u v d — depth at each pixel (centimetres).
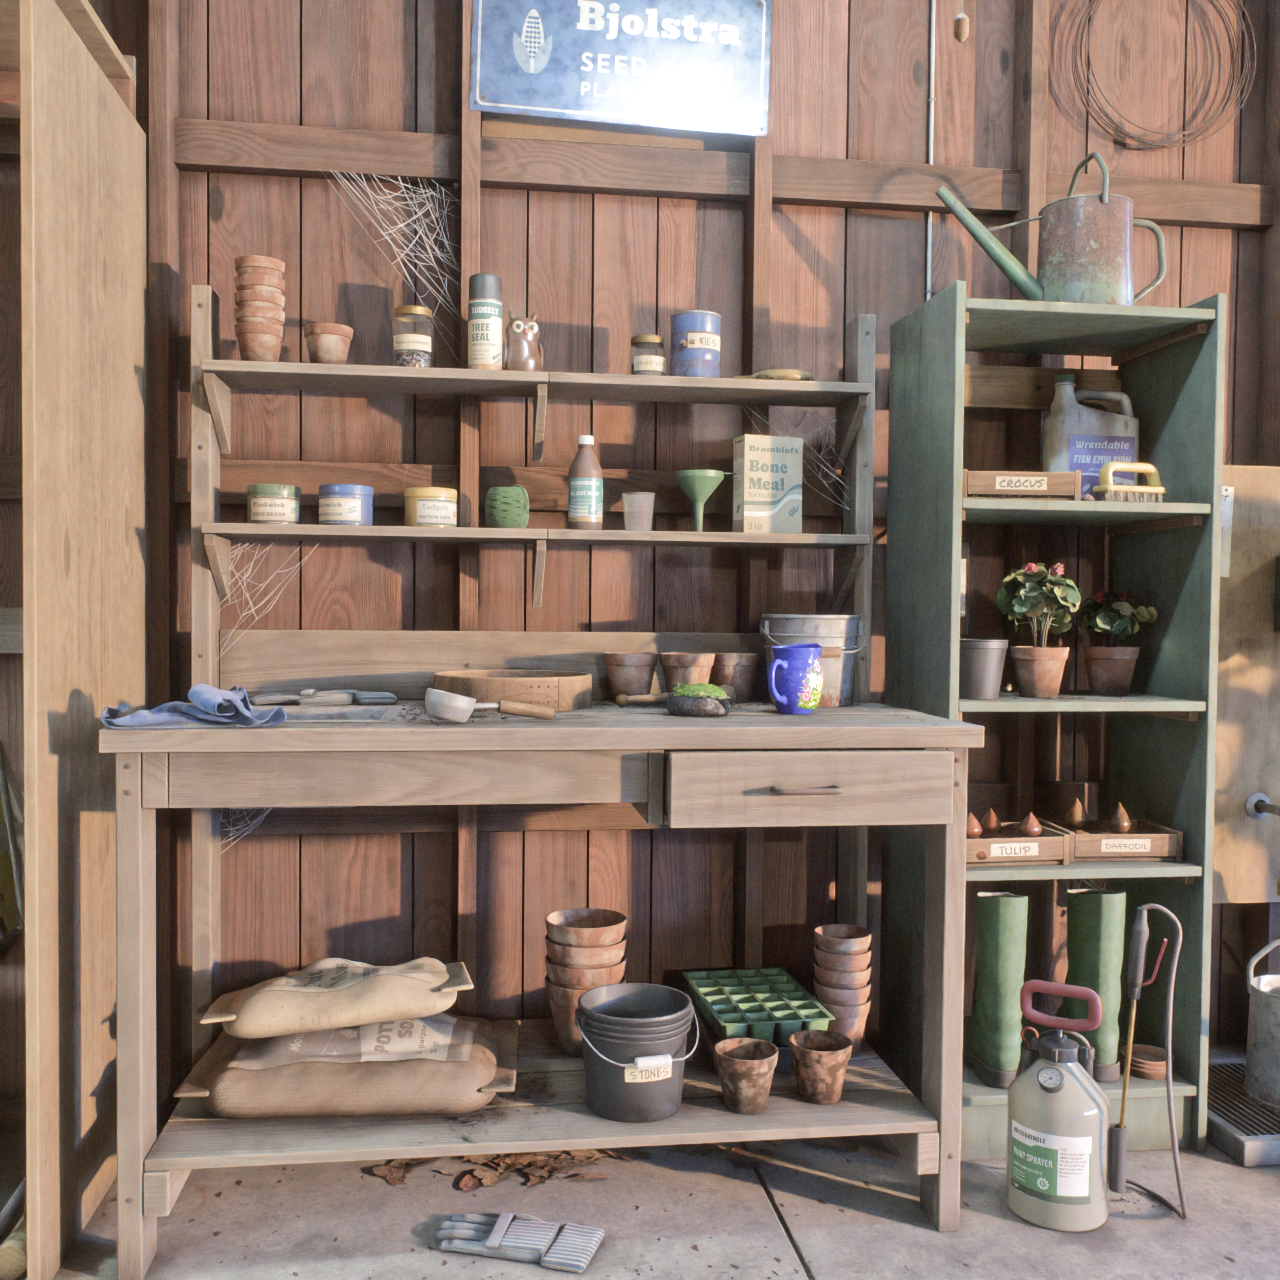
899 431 250.4
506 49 244.2
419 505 231.0
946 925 200.6
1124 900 233.8
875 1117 203.3
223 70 245.9
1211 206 270.6
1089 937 234.8
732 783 189.9
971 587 270.8
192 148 241.1
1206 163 275.0
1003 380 258.3
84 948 200.3
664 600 261.7
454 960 258.0
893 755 193.3
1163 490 234.4
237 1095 196.0
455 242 253.2
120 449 219.3
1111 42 271.1
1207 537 231.0
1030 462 262.1
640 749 190.2
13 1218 204.1
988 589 271.3
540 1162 225.6
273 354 229.0
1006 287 269.6
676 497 256.5
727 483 257.8
